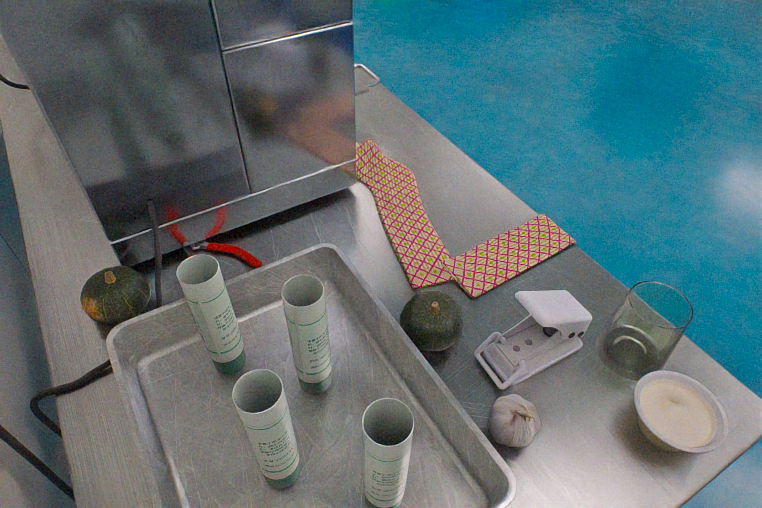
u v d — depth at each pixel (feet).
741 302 5.307
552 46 9.331
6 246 2.619
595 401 1.810
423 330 1.837
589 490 1.601
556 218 6.142
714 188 6.589
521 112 7.764
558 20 10.131
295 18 1.843
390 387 1.818
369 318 1.932
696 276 5.543
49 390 1.777
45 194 2.517
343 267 2.000
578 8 10.565
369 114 3.069
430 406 1.713
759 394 4.586
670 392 1.730
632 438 1.719
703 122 7.663
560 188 6.533
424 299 1.904
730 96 8.207
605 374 1.885
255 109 1.989
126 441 1.681
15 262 2.657
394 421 1.323
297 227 2.389
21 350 2.175
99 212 1.918
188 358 1.884
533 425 1.635
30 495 1.668
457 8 10.451
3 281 2.331
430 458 1.648
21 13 1.422
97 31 1.545
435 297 1.907
